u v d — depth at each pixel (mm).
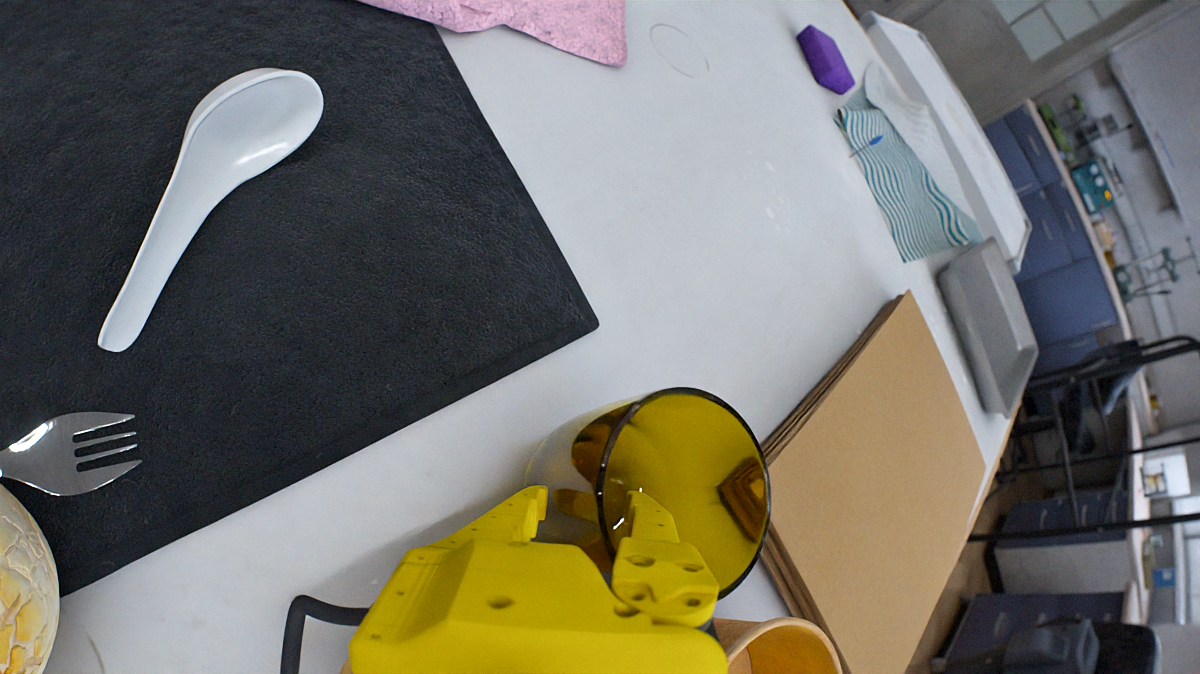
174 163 175
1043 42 2555
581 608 76
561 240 270
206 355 167
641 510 147
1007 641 1476
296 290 192
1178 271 2196
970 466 397
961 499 373
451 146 248
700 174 347
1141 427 2262
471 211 243
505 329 235
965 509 374
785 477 267
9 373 123
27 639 82
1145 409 2211
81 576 121
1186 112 1846
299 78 171
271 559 163
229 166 183
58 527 121
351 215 212
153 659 128
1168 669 1197
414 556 99
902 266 480
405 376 206
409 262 220
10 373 123
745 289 334
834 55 510
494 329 232
